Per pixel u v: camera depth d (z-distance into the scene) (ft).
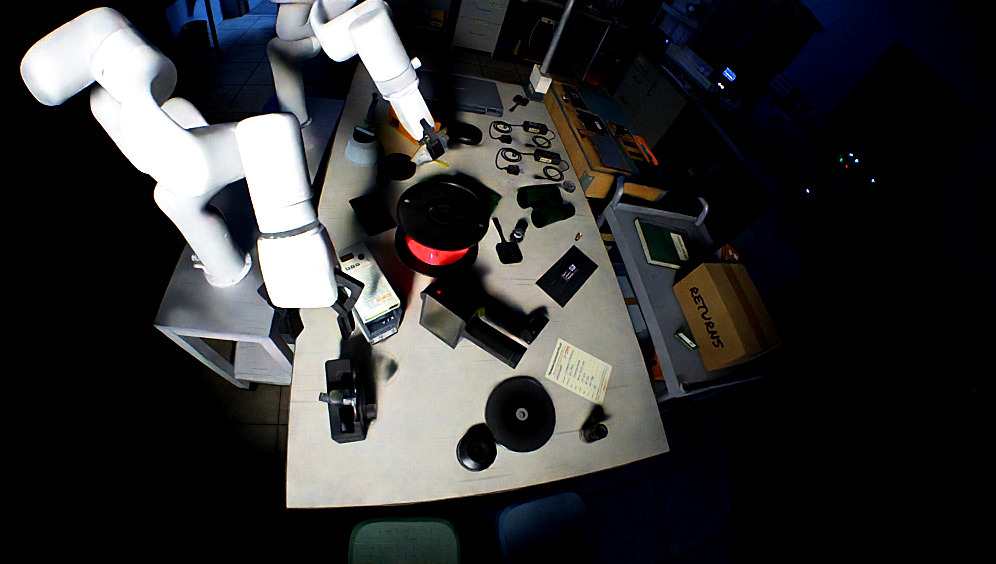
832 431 5.328
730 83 7.142
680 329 2.732
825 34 5.053
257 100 6.554
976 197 2.818
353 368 1.781
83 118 3.190
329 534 3.227
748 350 2.248
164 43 5.636
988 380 2.582
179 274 2.248
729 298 2.489
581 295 2.790
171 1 4.364
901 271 4.284
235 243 2.240
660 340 2.558
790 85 5.865
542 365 2.366
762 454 5.259
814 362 4.589
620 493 4.334
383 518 2.380
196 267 2.250
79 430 2.703
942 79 2.977
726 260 2.914
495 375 2.237
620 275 4.352
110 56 0.768
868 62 4.312
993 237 2.586
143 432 3.050
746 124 7.387
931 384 3.586
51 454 2.392
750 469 5.028
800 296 4.918
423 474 1.802
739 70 6.813
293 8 2.196
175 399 3.390
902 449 2.951
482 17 9.094
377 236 2.555
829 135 5.518
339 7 1.755
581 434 2.130
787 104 5.975
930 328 3.710
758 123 7.279
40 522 1.927
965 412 2.874
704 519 4.365
